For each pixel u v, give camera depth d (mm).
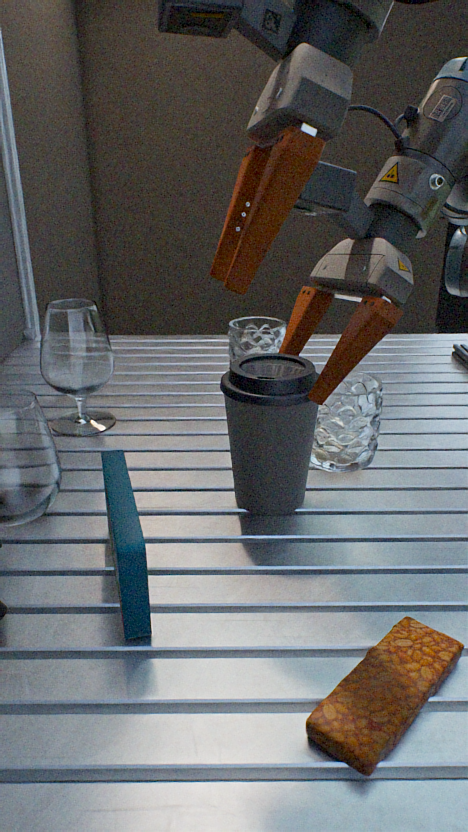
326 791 327
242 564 506
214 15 360
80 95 1934
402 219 530
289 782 331
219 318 2239
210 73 1932
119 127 1997
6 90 974
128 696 384
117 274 2183
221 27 384
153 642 426
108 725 364
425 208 526
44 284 1602
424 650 399
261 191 364
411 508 585
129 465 667
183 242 2136
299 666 406
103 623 443
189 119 1984
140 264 2168
